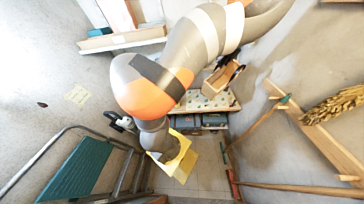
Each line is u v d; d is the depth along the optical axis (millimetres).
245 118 860
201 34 186
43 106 405
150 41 562
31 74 436
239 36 208
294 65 426
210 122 1268
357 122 271
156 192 1187
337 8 294
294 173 458
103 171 740
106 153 703
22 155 400
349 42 276
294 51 422
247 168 883
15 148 386
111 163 814
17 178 367
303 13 380
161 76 172
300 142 422
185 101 1070
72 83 584
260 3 206
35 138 435
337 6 293
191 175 1255
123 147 961
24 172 382
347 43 280
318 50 343
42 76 468
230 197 1069
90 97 682
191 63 195
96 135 706
